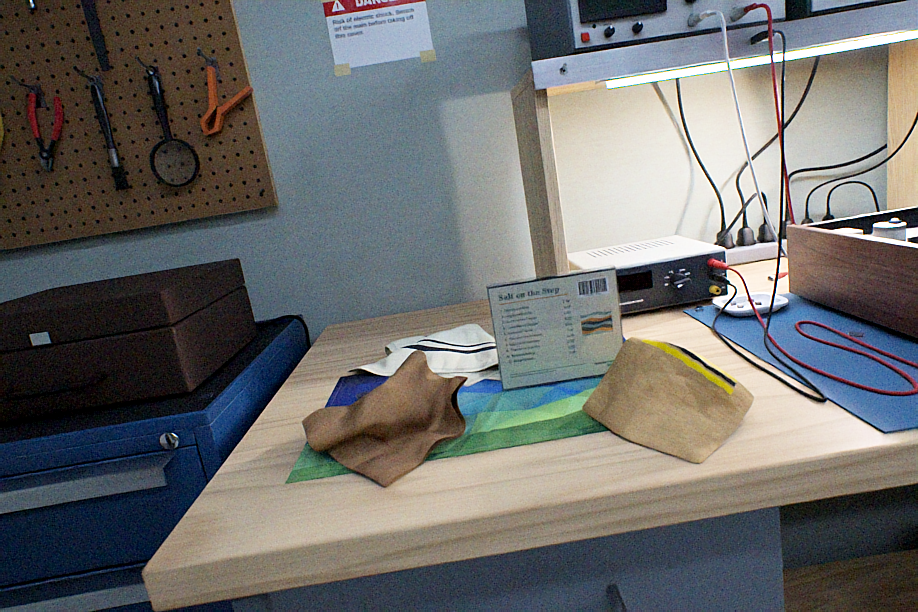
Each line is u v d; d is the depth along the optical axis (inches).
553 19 31.39
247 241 41.97
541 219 34.38
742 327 28.05
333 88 39.97
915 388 19.29
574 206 42.43
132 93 38.66
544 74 29.01
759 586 18.07
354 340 37.49
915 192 38.85
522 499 17.09
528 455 19.56
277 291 42.85
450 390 22.05
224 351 33.10
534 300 24.19
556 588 17.77
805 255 29.18
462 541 16.83
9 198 39.78
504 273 43.28
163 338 28.09
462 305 42.17
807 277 29.31
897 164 39.99
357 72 39.81
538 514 16.74
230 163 39.90
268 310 43.12
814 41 29.21
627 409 20.09
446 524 16.68
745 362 24.14
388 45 39.48
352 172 41.24
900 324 23.48
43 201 39.92
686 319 30.89
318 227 41.97
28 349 28.20
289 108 40.13
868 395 19.59
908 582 44.77
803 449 17.23
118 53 38.10
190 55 38.31
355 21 39.07
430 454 20.64
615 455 18.65
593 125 41.24
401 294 43.29
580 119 41.12
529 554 17.47
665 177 42.25
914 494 48.90
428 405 22.69
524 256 43.07
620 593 17.91
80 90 38.49
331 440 20.60
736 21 29.41
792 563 49.88
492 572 17.55
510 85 40.42
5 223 40.13
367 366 30.45
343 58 39.54
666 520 16.97
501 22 39.51
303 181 41.23
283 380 35.99
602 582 17.80
